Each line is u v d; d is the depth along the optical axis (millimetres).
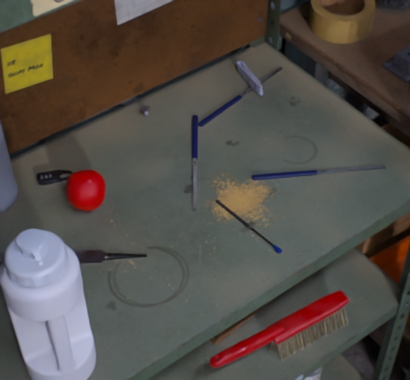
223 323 1134
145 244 1213
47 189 1290
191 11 1381
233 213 1251
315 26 1488
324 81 1592
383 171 1316
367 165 1325
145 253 1201
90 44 1287
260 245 1211
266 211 1257
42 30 1214
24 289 900
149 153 1345
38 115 1309
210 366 1437
